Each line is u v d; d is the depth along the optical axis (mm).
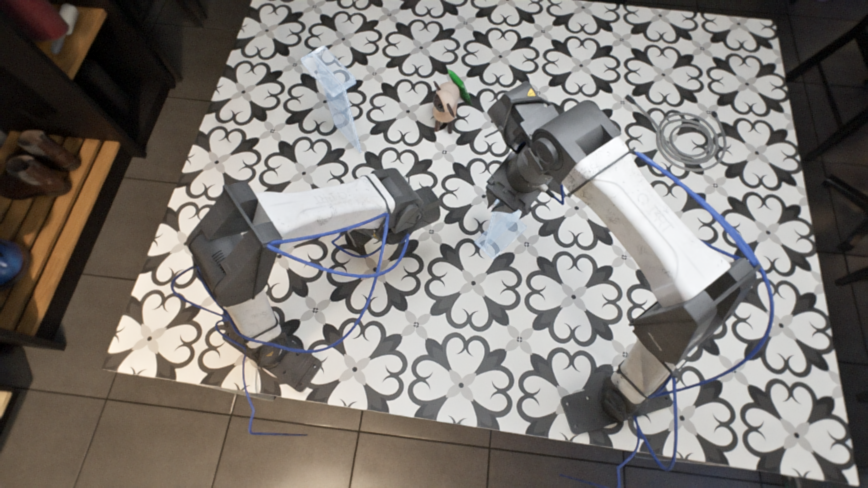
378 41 1196
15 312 1687
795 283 948
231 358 888
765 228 995
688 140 1081
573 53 1182
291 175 1043
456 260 966
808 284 948
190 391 1697
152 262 963
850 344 1768
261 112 1109
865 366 1737
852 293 1846
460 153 1066
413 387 869
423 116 1106
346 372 879
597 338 904
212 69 2274
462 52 1182
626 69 1162
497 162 1057
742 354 893
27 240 1796
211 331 908
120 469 1598
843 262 1896
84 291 1842
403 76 1152
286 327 911
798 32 2376
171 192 2012
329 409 1675
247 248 507
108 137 1946
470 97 1128
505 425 844
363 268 959
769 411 854
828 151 2101
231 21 2396
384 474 1594
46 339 1668
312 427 1651
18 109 1829
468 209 1011
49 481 1584
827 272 1879
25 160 1750
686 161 1051
